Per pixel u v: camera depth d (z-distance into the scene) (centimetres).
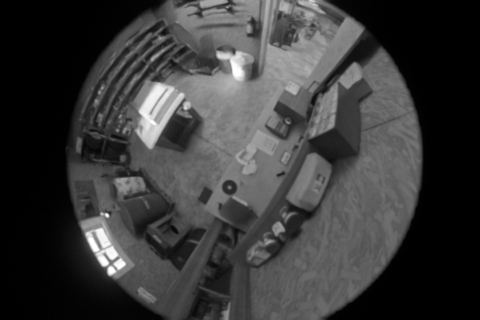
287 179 39.6
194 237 130.7
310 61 196.9
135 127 95.2
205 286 32.2
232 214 65.7
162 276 43.5
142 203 102.9
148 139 92.8
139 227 75.7
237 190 79.7
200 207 167.9
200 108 182.6
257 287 22.5
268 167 80.8
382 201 7.5
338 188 28.6
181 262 77.1
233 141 176.3
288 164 80.8
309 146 40.6
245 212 65.7
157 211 126.4
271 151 81.7
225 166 173.2
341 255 10.5
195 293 13.6
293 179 39.6
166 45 105.3
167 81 194.2
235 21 63.0
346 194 23.2
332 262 11.2
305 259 20.7
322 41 230.4
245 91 184.3
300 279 14.3
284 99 68.7
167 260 79.2
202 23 65.5
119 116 114.3
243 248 37.2
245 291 21.2
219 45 131.7
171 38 96.7
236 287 23.0
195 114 150.0
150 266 45.1
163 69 177.2
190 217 166.2
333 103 26.9
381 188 9.4
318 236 24.1
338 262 9.5
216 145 176.2
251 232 38.0
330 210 26.8
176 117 161.3
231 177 80.6
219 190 79.9
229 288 31.9
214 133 177.9
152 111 83.8
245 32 86.5
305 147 40.5
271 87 184.9
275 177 80.2
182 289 11.0
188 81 190.5
